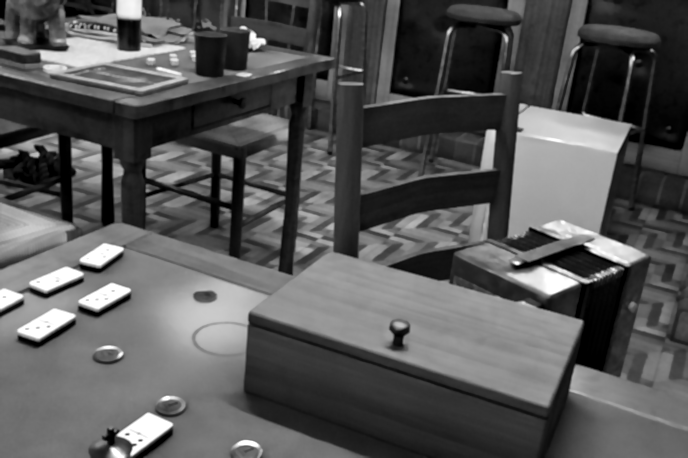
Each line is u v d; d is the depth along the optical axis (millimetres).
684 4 3532
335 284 697
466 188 1279
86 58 1821
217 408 639
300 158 2227
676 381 2223
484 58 3996
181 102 1609
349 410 624
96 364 680
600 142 2626
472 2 3942
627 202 3677
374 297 681
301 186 3442
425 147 3625
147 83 1636
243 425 622
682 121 3677
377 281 711
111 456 436
